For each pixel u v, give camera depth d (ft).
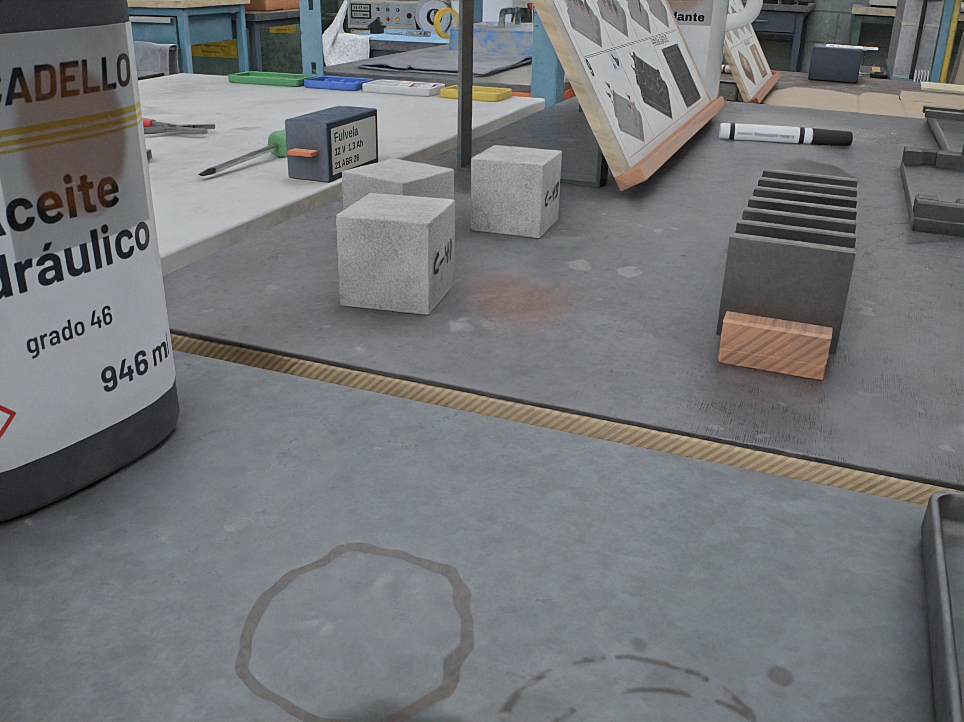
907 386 1.294
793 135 3.046
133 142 0.959
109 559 0.886
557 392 1.254
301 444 1.106
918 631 0.810
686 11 3.507
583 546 0.926
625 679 0.753
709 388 1.275
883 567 0.899
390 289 1.506
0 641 0.773
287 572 0.876
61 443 0.952
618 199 2.273
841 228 1.416
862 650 0.787
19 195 0.842
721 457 1.155
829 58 6.499
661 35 3.134
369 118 2.655
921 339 1.461
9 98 0.809
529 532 0.947
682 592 0.860
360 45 10.533
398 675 0.752
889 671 0.763
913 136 3.297
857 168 2.717
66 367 0.934
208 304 1.539
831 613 0.833
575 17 2.329
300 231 1.955
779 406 1.227
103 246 0.940
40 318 0.894
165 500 0.986
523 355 1.368
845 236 1.338
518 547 0.922
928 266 1.827
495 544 0.926
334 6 22.632
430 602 0.840
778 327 1.303
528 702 0.728
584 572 0.886
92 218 0.919
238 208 2.248
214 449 1.090
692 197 2.313
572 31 2.268
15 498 0.927
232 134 3.179
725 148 2.948
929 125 3.557
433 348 1.385
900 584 0.874
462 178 2.452
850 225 1.409
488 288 1.640
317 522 0.955
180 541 0.917
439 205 1.542
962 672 0.748
